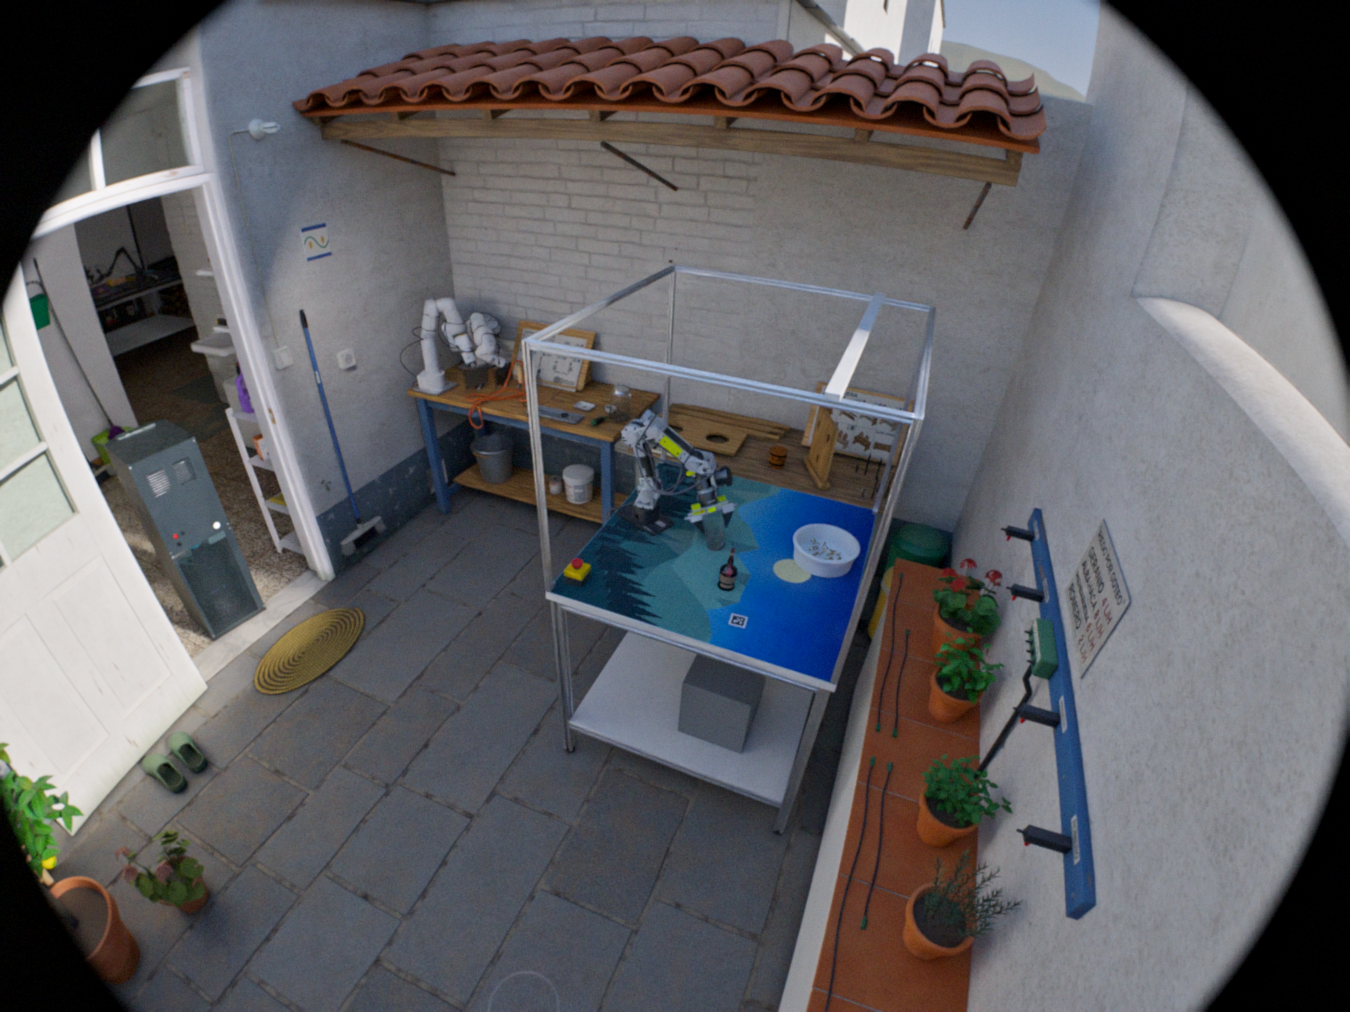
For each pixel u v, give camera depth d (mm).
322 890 2063
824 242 2800
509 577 3514
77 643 2064
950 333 2805
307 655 2944
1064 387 1863
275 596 3281
